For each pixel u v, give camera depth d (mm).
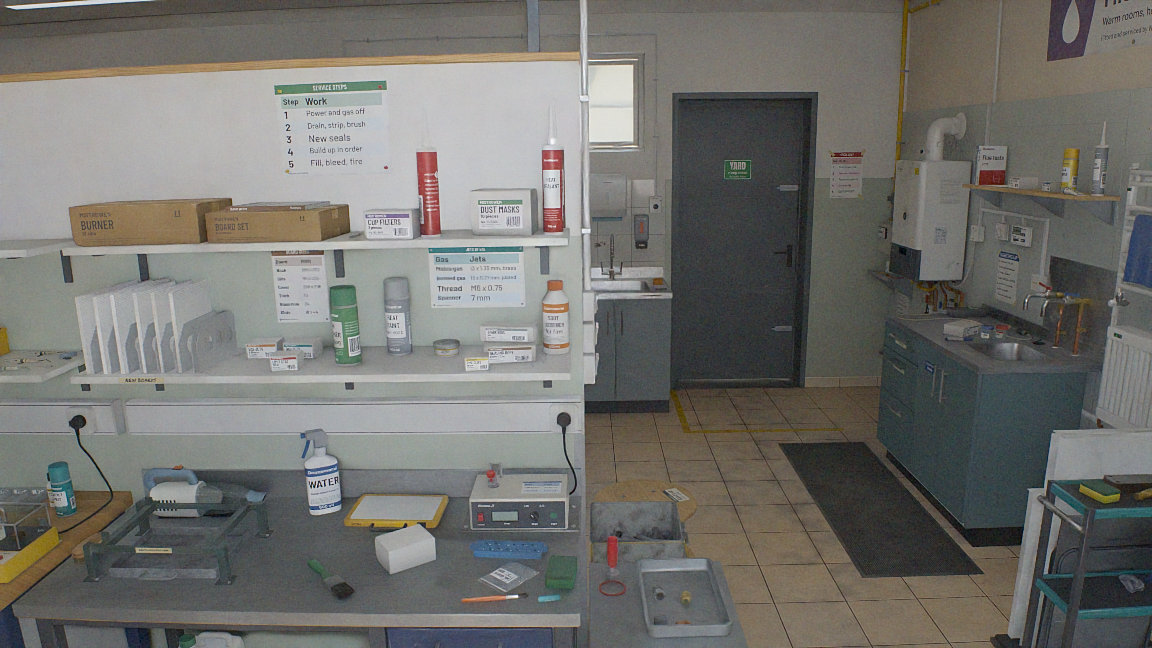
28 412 2148
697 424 5174
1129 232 2991
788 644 2843
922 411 3889
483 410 2130
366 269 2086
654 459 4604
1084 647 2482
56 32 5379
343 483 2203
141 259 2076
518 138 2006
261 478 2203
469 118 1996
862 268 5720
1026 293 3908
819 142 5521
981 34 4354
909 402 4050
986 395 3326
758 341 6077
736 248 5916
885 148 5524
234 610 1655
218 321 1983
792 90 5442
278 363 1889
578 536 1975
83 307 1850
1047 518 2325
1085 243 3410
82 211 1826
